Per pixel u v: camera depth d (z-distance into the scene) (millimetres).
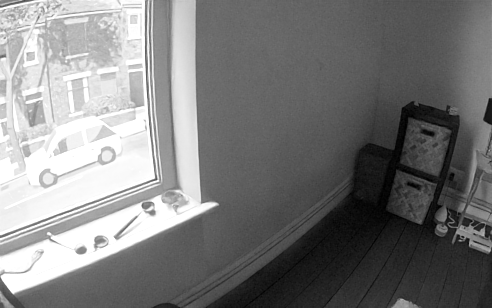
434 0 1427
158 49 824
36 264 577
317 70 1250
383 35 1852
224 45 823
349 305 1096
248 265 1267
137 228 797
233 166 1015
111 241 727
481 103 1400
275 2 921
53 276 556
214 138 909
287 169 1293
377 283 1202
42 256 612
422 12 1541
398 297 1085
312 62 1201
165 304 868
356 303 1101
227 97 898
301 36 1090
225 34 812
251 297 1187
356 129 1839
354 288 1195
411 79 1797
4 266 520
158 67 846
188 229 939
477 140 1489
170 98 912
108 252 682
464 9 1268
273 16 936
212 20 760
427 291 1071
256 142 1070
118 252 697
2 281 428
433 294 1040
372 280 1228
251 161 1082
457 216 1645
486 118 1236
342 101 1543
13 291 460
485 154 1302
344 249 1482
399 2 1648
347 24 1367
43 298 568
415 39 1667
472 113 1478
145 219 843
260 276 1318
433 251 1351
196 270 1033
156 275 885
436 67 1612
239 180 1062
